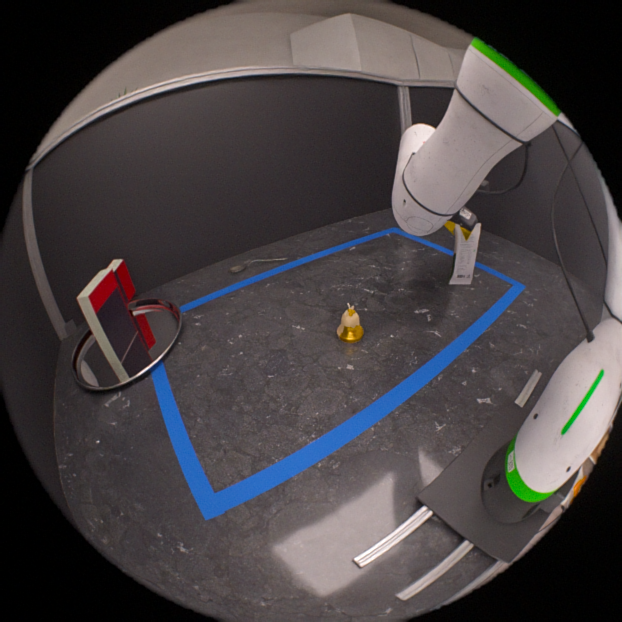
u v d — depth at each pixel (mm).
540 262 883
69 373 600
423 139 435
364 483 382
